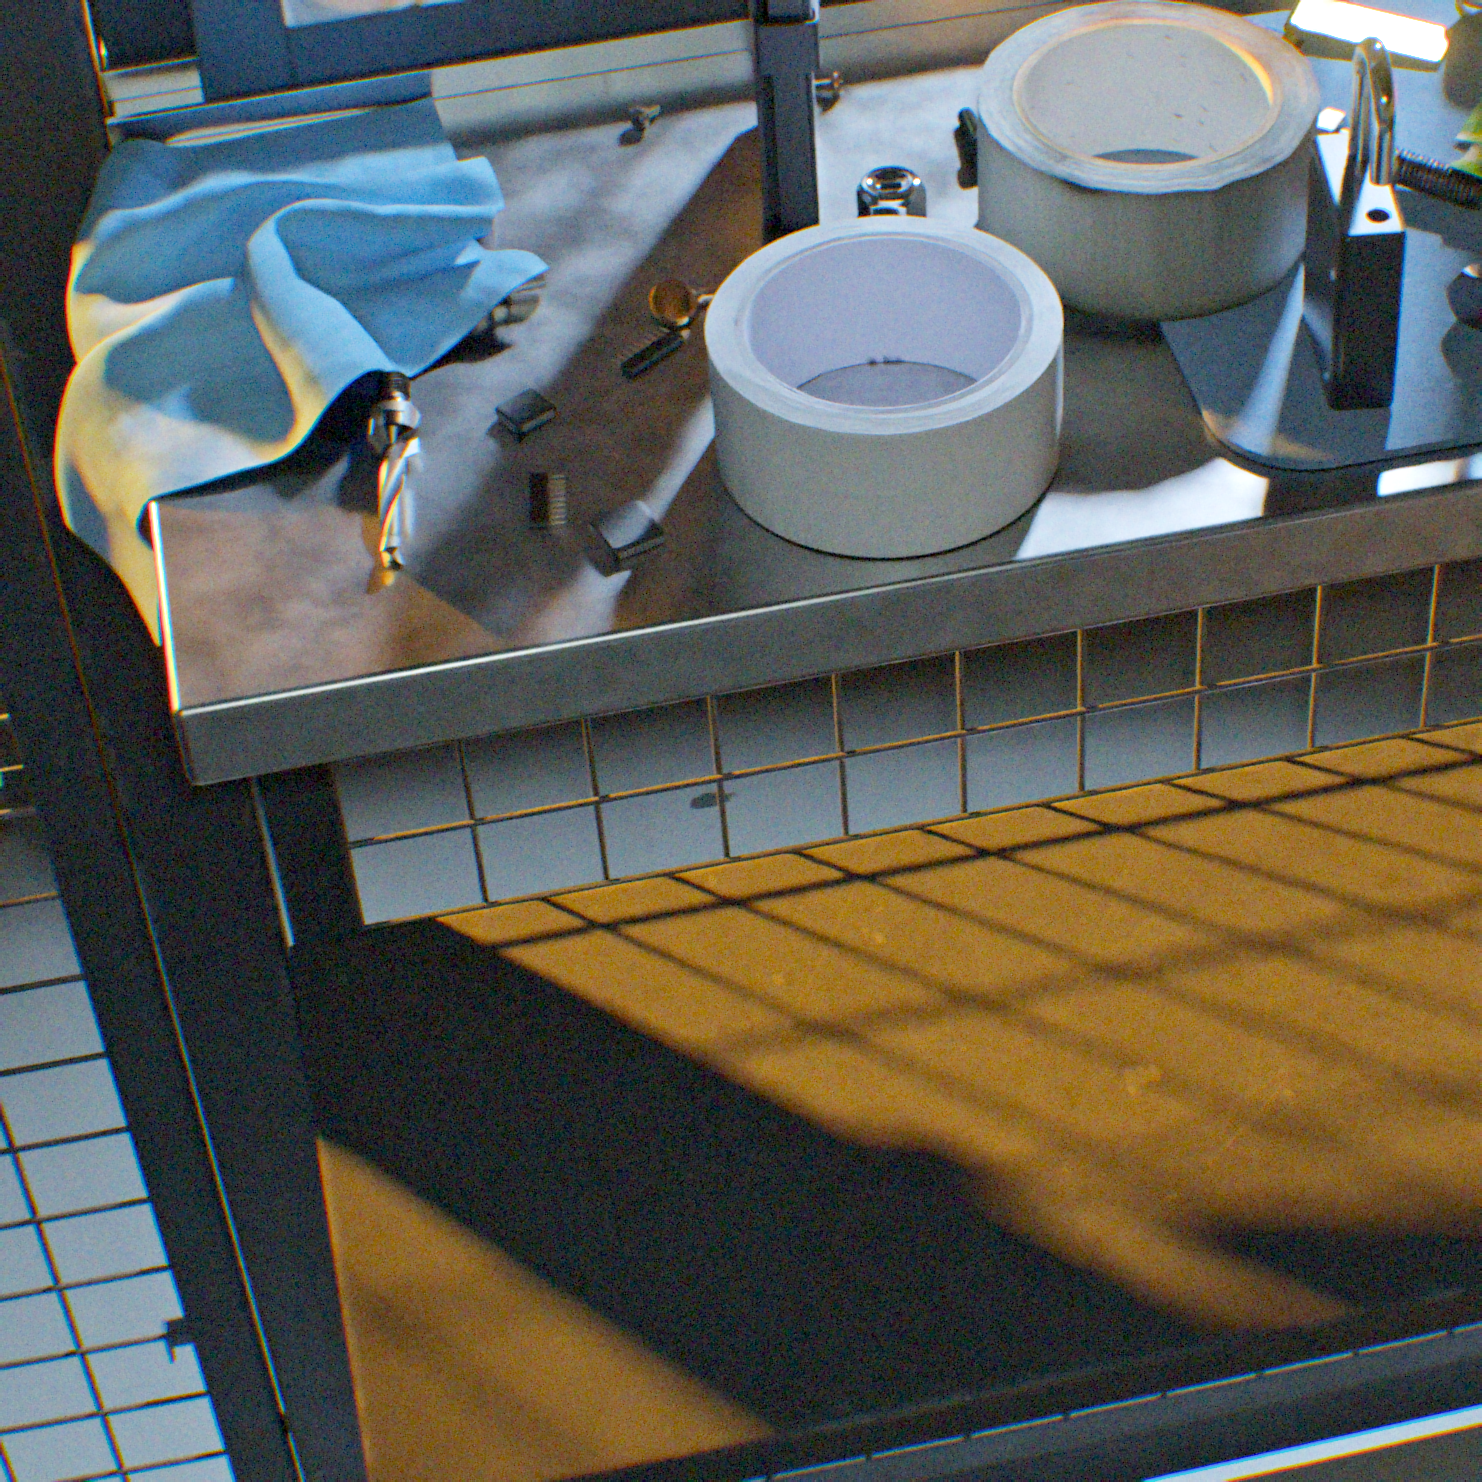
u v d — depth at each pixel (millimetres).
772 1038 1406
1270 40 1087
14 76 1143
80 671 1352
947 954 1436
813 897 1461
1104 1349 1291
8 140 1159
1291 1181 1346
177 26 1170
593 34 1170
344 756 981
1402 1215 1332
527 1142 1370
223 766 973
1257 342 1054
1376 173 979
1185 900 1454
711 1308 1310
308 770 1399
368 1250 1333
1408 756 1511
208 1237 1576
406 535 1007
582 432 1038
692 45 1177
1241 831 1482
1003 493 993
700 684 993
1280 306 1067
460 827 1452
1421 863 1465
